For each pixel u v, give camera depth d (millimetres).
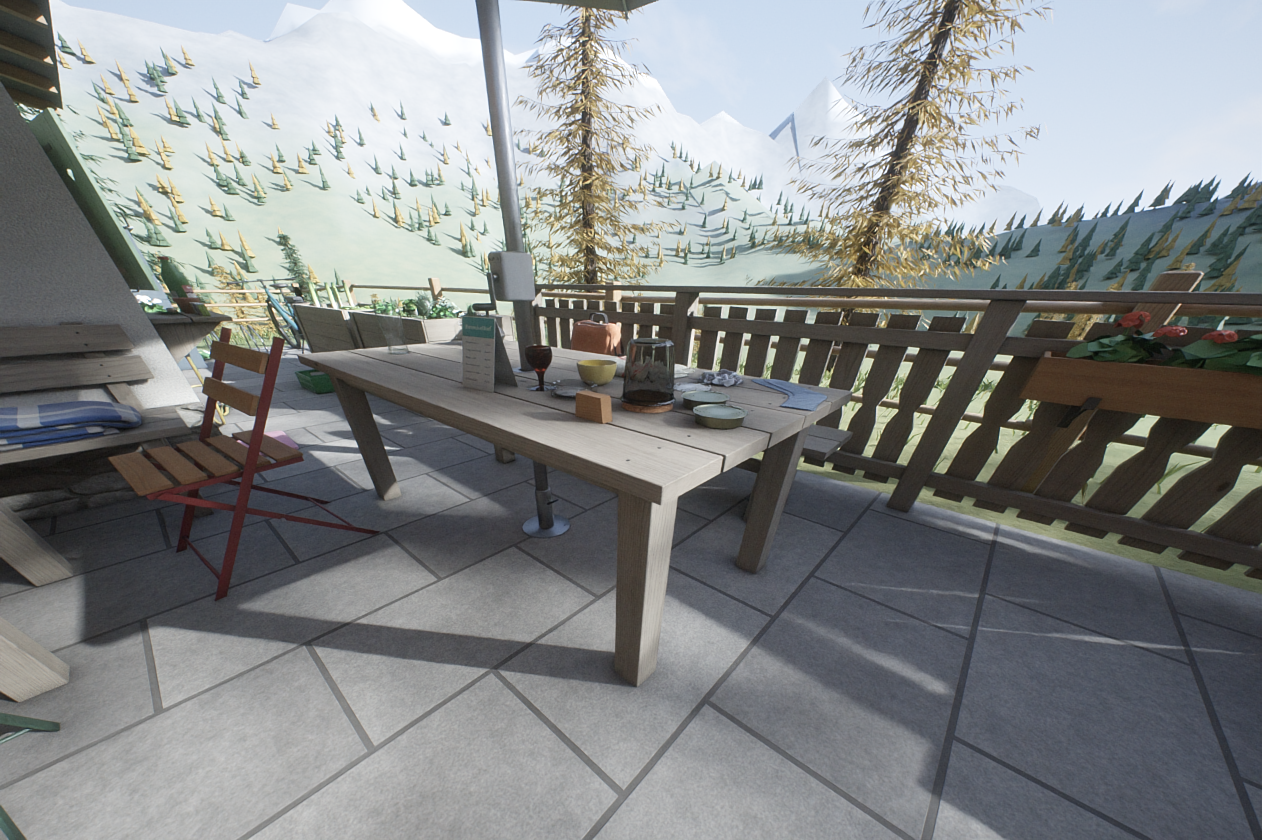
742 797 728
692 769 769
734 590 1224
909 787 746
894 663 993
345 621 1094
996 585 1260
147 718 846
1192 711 888
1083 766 783
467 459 2110
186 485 1029
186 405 1692
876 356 1546
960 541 1477
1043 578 1293
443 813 701
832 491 1828
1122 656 1020
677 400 888
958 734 836
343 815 696
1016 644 1051
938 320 1385
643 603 752
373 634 1055
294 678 935
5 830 584
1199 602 1201
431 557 1353
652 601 773
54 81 3486
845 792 737
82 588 1198
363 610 1131
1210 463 1141
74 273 1372
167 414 1525
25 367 1350
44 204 1281
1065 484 1357
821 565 1340
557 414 781
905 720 862
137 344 1534
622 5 1534
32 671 867
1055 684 945
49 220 1298
